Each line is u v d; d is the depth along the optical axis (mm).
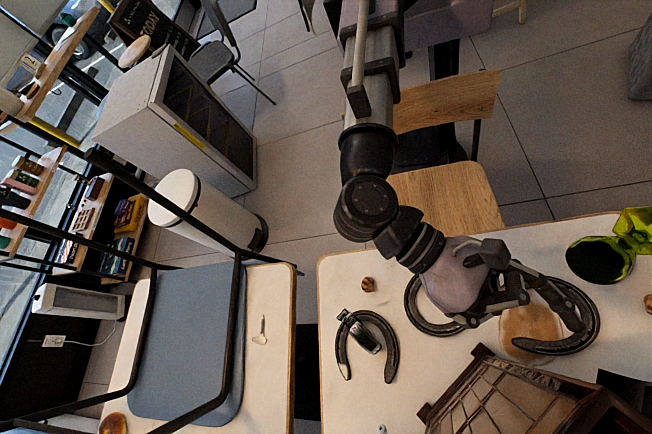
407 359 514
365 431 494
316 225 1593
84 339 1918
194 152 1521
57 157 1671
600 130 1178
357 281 616
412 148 1361
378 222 302
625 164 1090
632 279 428
